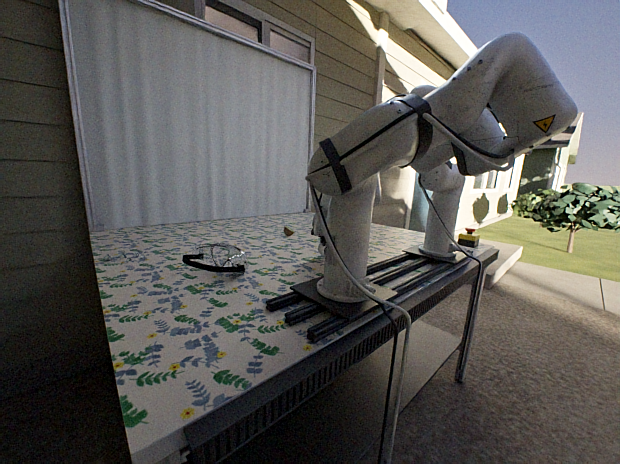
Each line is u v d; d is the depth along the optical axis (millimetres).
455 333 1739
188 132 1402
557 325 1864
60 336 1213
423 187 853
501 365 1439
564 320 1936
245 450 738
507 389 1269
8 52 949
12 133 996
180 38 1289
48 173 1087
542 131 368
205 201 1532
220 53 1431
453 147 510
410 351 1197
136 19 1158
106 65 1122
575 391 1260
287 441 768
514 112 386
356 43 2188
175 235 1157
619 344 1647
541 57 369
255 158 1698
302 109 1873
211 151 1496
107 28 1102
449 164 781
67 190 1136
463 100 376
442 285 702
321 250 924
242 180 1662
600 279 2824
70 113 1097
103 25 1089
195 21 1287
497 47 358
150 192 1327
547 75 362
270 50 1592
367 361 1123
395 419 541
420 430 1049
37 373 1179
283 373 370
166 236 1134
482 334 1734
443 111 391
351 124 406
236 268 661
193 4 1331
